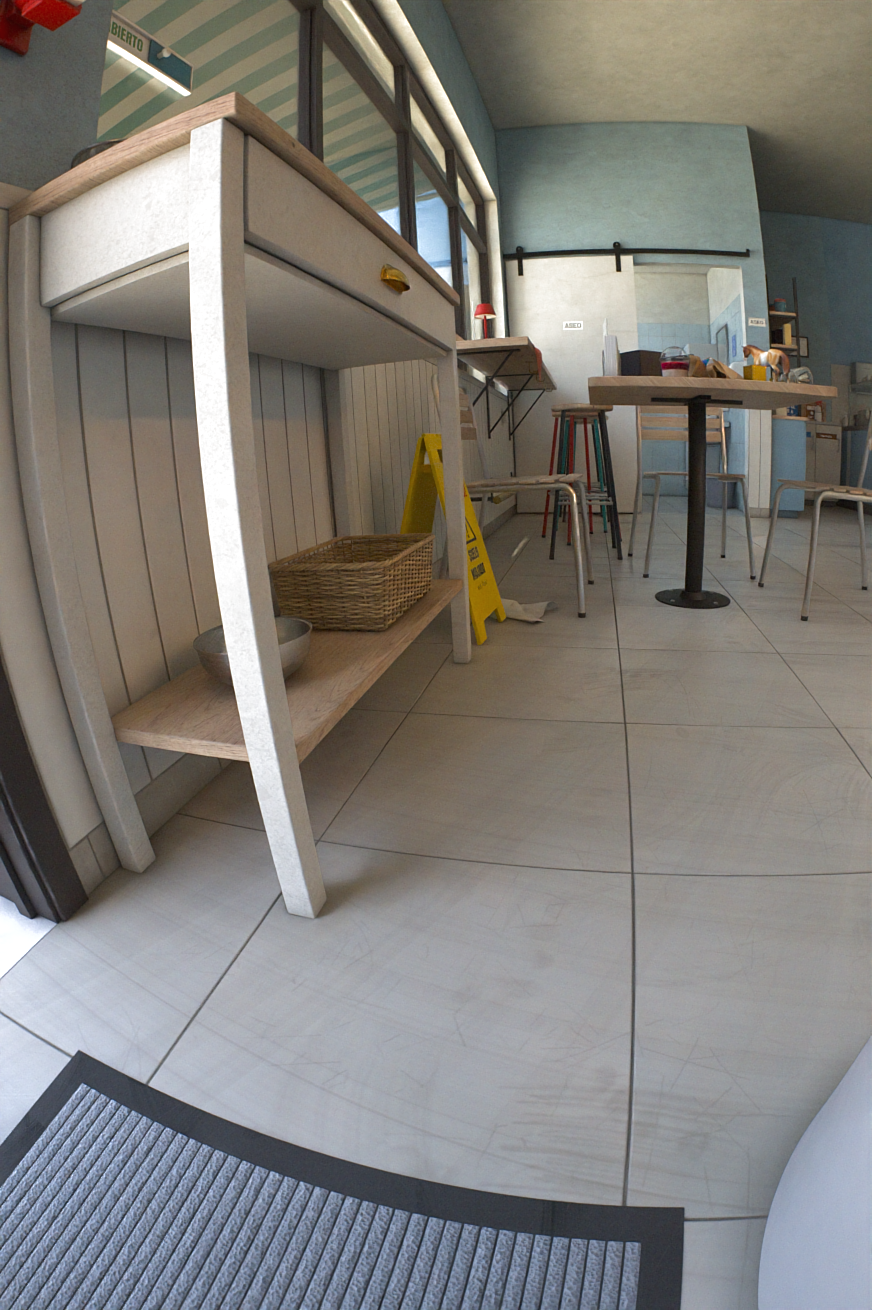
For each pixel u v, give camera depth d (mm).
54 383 599
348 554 1480
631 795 892
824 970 507
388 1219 315
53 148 484
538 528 3871
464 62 2649
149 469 804
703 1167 333
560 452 2660
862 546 1982
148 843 758
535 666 1458
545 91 3094
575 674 1393
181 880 731
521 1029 504
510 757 1037
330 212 608
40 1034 453
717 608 1871
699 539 1900
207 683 845
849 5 1507
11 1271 201
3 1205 256
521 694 1299
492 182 3627
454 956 607
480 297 3888
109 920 642
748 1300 212
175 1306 219
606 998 530
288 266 566
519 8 2137
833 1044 416
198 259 435
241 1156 361
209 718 724
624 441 4371
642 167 3582
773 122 3058
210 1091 427
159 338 780
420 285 983
